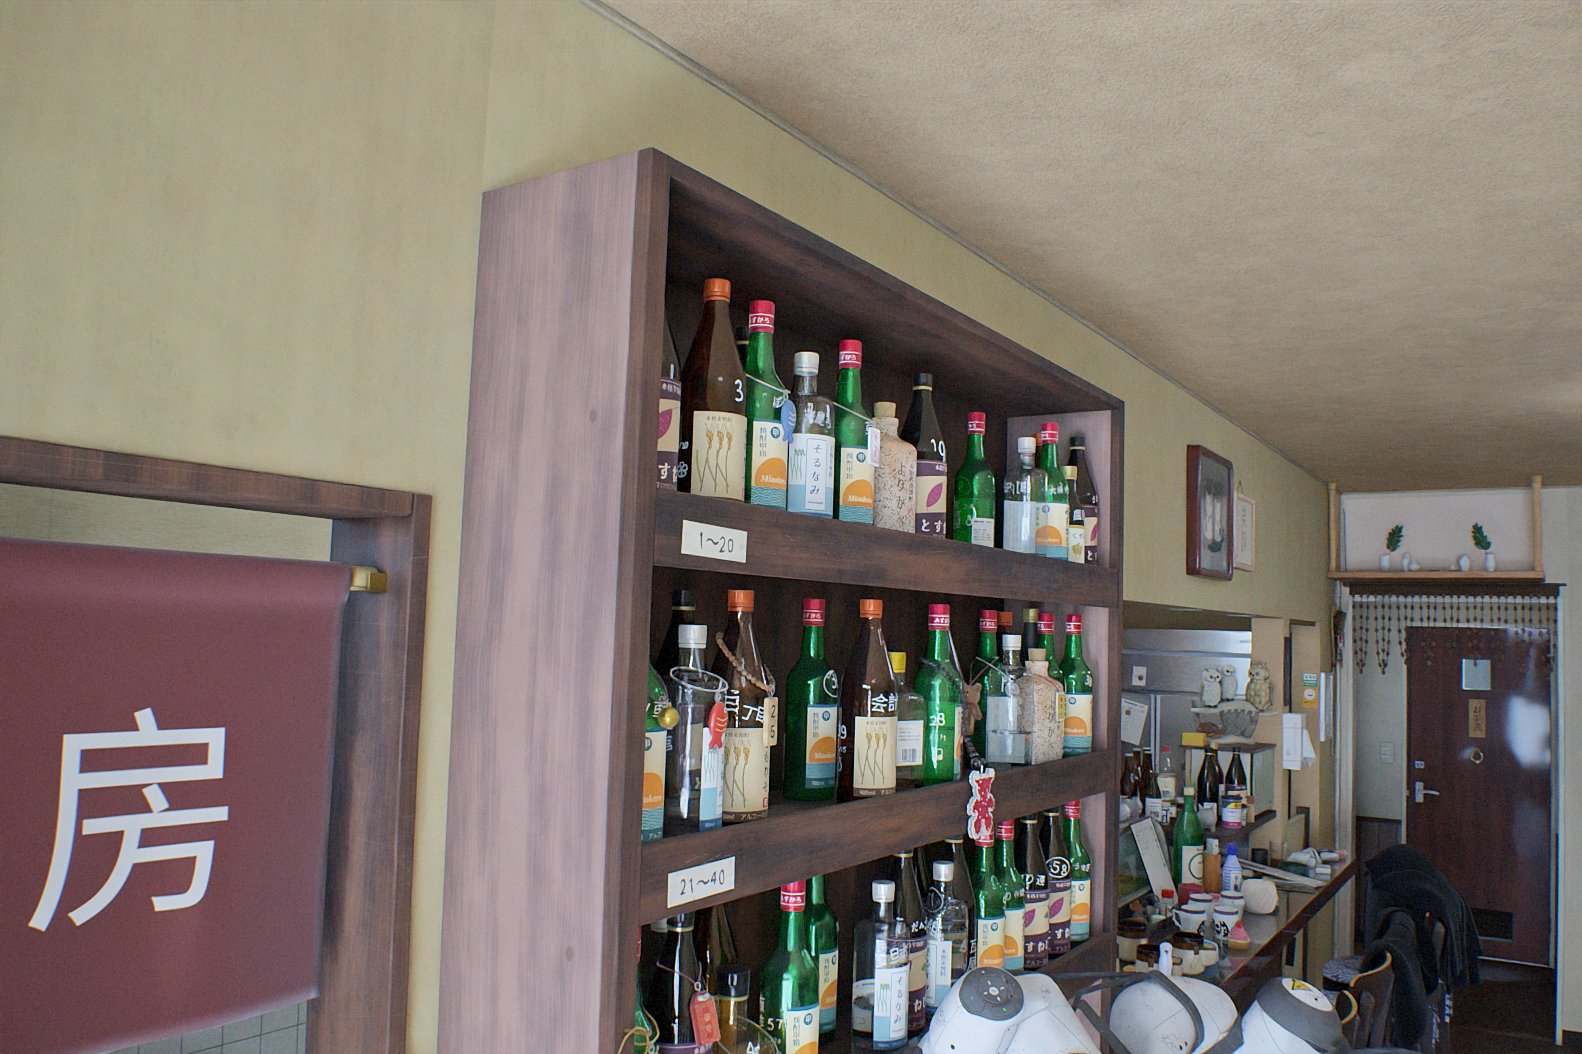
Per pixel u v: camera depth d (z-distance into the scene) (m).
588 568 1.184
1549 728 6.759
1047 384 2.164
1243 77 1.629
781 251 1.447
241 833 1.122
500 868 1.218
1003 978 1.280
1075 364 2.889
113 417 0.986
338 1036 1.238
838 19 1.520
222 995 1.098
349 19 1.187
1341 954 5.900
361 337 1.197
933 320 1.746
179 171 1.036
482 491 1.284
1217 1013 1.467
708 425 1.325
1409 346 3.065
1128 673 6.094
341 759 1.272
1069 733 2.265
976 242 2.387
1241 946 3.463
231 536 2.795
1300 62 1.577
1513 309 2.683
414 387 1.252
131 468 0.992
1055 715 2.141
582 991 1.140
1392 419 4.071
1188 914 3.588
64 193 0.953
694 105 1.660
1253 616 4.720
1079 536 2.242
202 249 1.055
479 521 1.282
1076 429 2.425
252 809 1.133
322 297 1.159
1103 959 2.245
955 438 2.305
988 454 2.431
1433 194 2.018
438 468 1.277
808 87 1.719
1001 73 1.653
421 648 1.243
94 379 0.973
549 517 1.222
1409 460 4.959
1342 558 6.066
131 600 1.041
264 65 1.107
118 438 0.989
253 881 1.131
